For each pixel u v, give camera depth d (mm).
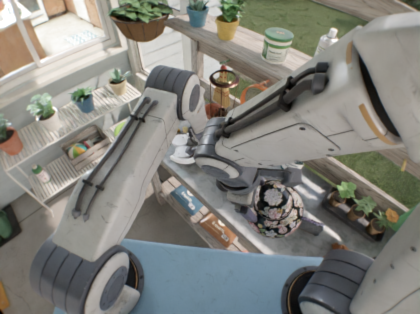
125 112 2233
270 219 469
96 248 260
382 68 93
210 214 1506
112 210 274
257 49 794
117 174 303
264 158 214
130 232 1706
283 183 334
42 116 1393
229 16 767
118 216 280
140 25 890
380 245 811
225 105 1140
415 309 151
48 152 1836
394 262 153
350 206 913
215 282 380
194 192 960
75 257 255
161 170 2070
